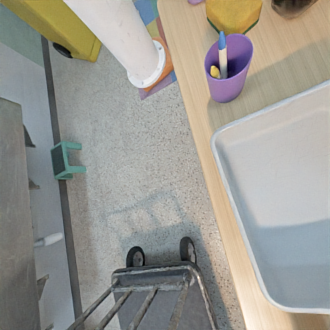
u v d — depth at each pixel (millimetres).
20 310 814
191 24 345
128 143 1296
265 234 265
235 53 256
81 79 1613
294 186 250
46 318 1210
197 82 333
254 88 284
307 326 238
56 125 1735
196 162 1030
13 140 992
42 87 1716
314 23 250
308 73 251
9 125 994
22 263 871
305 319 240
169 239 1093
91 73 1546
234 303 895
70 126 1663
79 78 1629
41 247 1306
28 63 1642
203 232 990
